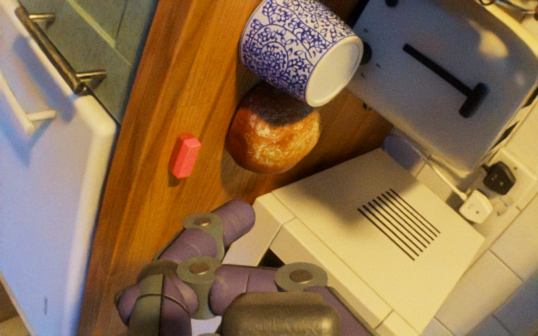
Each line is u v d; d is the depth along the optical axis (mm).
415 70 400
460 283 830
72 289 550
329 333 61
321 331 61
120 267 454
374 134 789
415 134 425
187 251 189
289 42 321
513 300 763
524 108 437
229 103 398
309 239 531
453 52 376
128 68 379
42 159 504
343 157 747
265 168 427
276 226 540
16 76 515
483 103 371
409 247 604
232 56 355
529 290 739
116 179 393
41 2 470
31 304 689
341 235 562
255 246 570
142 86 339
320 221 567
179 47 306
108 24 400
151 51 323
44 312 647
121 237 417
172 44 307
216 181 481
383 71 419
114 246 424
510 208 708
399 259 573
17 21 494
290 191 591
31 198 559
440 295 548
